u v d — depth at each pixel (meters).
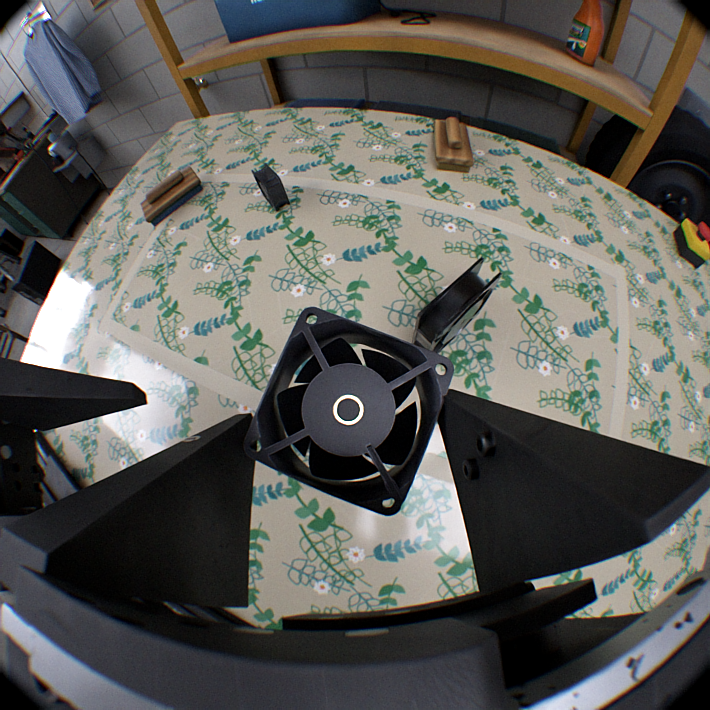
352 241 0.390
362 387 0.103
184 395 0.346
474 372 0.317
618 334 0.306
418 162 0.433
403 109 0.809
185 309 0.388
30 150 0.992
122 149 1.374
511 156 0.427
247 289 0.384
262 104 0.994
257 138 0.515
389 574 0.257
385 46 0.380
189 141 0.569
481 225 0.379
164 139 0.610
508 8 0.364
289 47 0.414
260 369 0.346
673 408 0.258
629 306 0.315
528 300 0.336
